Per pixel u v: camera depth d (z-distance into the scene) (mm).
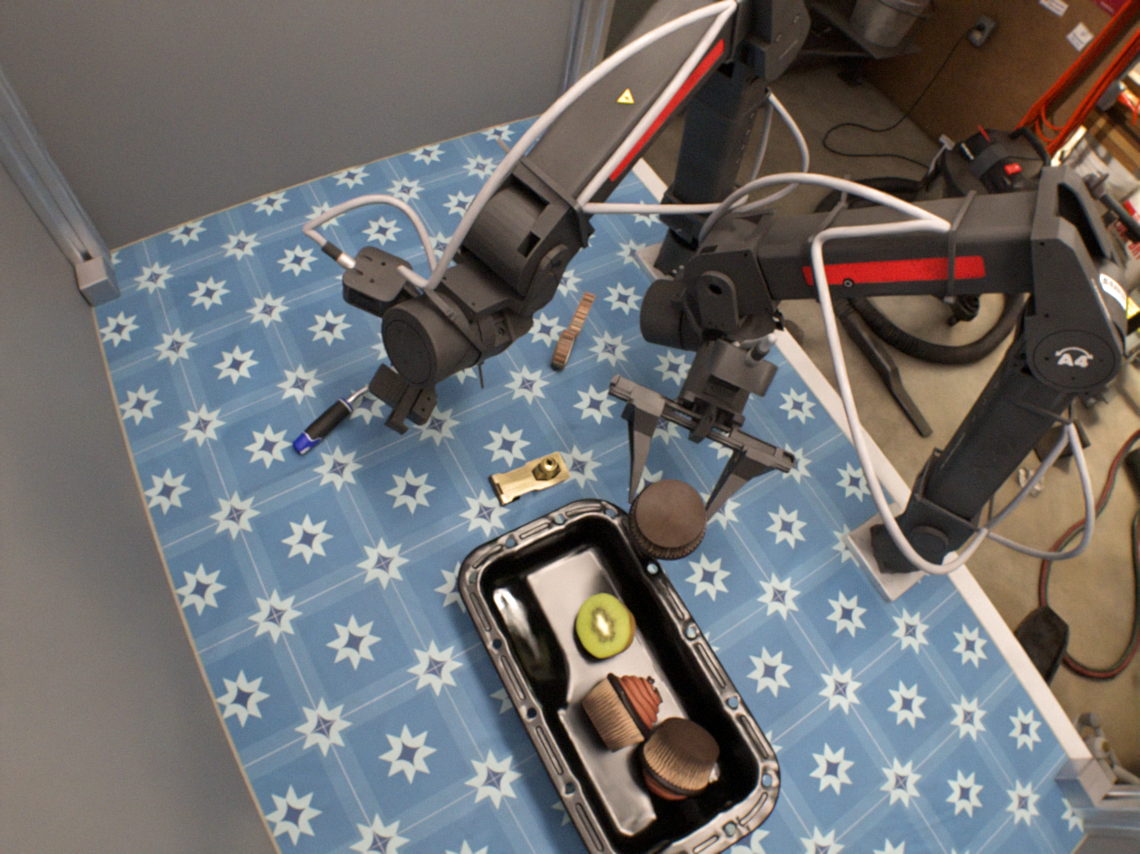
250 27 601
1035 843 560
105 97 572
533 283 438
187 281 721
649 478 689
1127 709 1506
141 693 401
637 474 529
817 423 751
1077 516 1766
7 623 281
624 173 439
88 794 278
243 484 625
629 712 515
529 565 622
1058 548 1691
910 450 1781
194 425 644
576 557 636
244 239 759
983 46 2139
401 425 528
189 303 708
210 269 733
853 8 2086
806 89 2531
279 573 592
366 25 671
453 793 529
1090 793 555
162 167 677
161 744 391
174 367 670
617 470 689
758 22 408
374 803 516
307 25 634
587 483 677
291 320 716
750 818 477
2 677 256
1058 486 1805
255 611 573
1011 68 2088
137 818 311
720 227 500
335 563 604
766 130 578
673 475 695
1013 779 589
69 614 353
